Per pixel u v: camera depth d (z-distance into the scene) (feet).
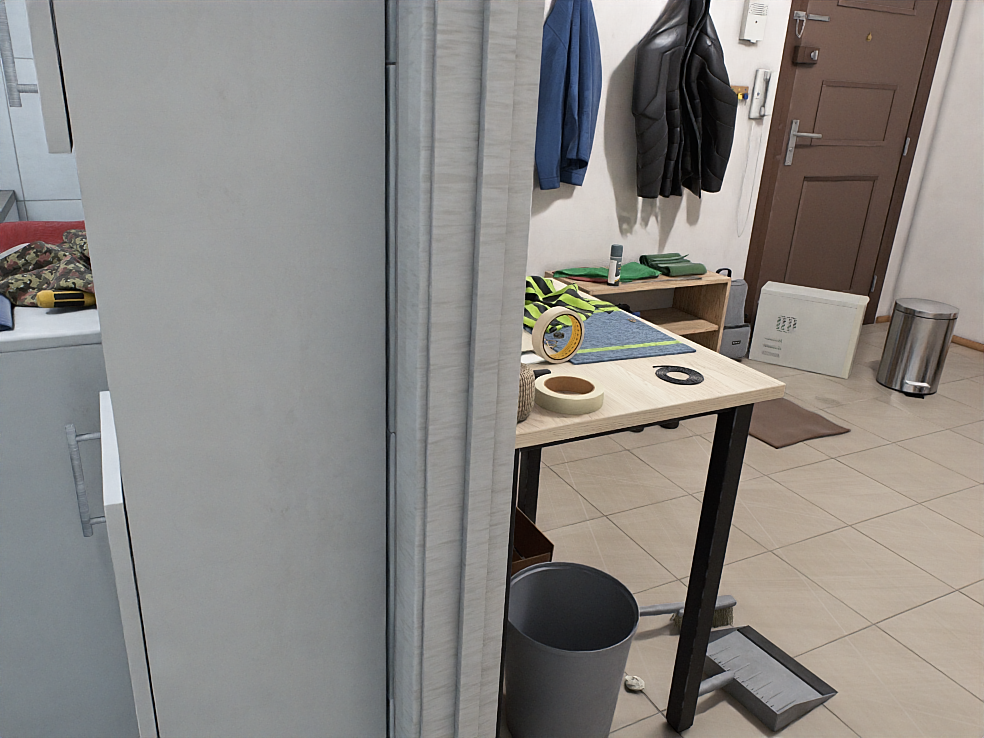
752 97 10.984
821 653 5.599
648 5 9.726
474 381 2.479
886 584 6.448
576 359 4.124
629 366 4.094
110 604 3.844
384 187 2.502
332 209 2.448
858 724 4.975
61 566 3.663
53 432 3.435
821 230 12.677
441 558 2.725
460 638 2.876
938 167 13.138
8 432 3.349
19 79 6.982
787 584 6.383
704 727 4.890
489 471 2.638
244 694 2.944
